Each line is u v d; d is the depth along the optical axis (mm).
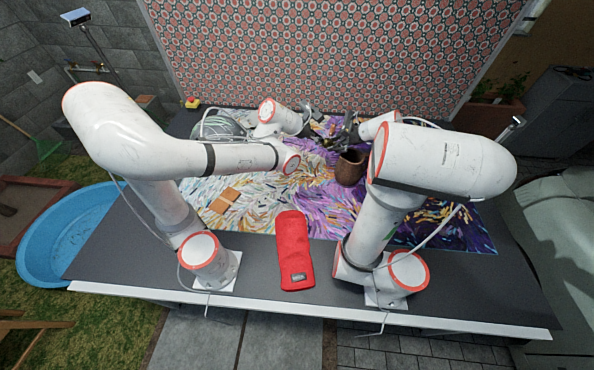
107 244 874
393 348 1406
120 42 2156
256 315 1502
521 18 957
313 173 1115
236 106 1460
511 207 1324
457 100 1300
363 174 1117
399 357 1379
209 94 1415
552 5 1634
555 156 2357
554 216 1072
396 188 360
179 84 1375
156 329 1446
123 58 2283
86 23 2048
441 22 1008
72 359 1346
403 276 608
